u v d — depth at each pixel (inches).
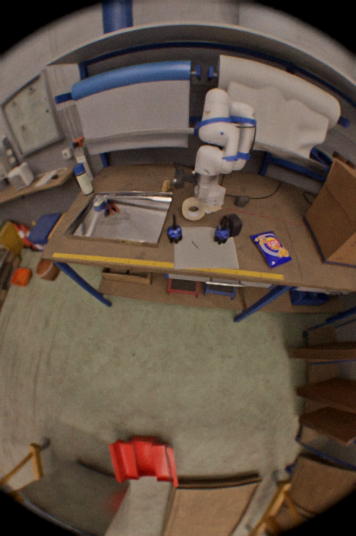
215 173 17.57
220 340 49.76
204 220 26.67
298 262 22.65
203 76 17.53
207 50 11.09
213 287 43.96
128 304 55.97
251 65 9.19
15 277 59.41
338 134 17.97
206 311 54.69
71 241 25.06
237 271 21.88
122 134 23.10
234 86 13.33
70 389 39.77
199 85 19.77
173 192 30.78
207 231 25.40
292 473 16.43
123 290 48.12
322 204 21.02
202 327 52.04
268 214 28.04
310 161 19.85
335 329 44.89
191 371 45.14
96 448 29.17
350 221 14.93
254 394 40.08
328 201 19.28
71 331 50.30
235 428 34.57
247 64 9.23
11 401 30.74
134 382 43.15
